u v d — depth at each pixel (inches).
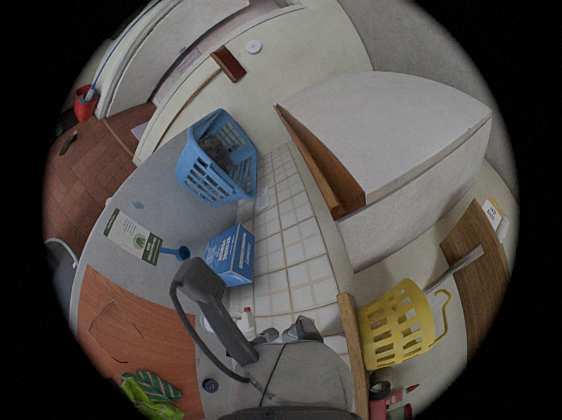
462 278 3.63
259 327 14.68
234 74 23.79
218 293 2.38
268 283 18.32
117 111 20.62
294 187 27.13
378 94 8.79
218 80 25.33
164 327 8.33
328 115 10.65
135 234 10.41
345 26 13.26
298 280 16.39
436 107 3.86
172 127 31.14
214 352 11.45
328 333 10.65
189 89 24.67
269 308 15.89
